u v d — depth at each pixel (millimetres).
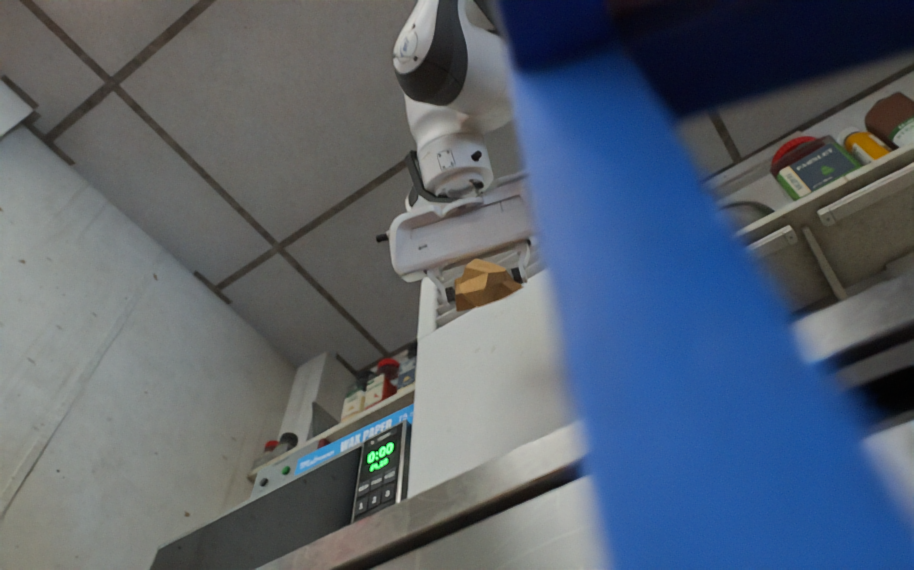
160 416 1786
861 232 1361
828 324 482
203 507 1760
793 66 234
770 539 84
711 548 85
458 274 1246
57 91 1835
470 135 854
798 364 103
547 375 891
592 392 111
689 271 127
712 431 98
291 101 1832
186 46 1761
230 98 1833
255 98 1830
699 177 150
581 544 487
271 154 1922
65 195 1888
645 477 96
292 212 2030
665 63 234
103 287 1839
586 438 105
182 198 2007
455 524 577
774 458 92
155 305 1962
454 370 1024
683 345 113
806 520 84
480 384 963
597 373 114
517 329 999
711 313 117
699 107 242
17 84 1826
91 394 1650
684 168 155
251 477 1922
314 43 1745
